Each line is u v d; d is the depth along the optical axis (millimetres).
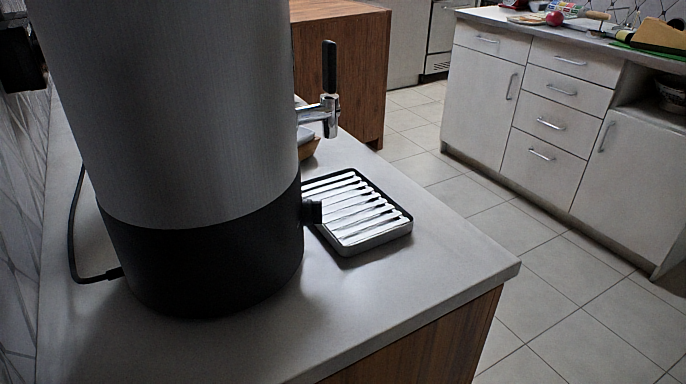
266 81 344
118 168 336
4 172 489
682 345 1443
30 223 533
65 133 841
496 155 2243
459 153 2587
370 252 540
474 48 2173
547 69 1843
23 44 582
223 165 347
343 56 2191
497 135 2199
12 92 603
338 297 475
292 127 411
